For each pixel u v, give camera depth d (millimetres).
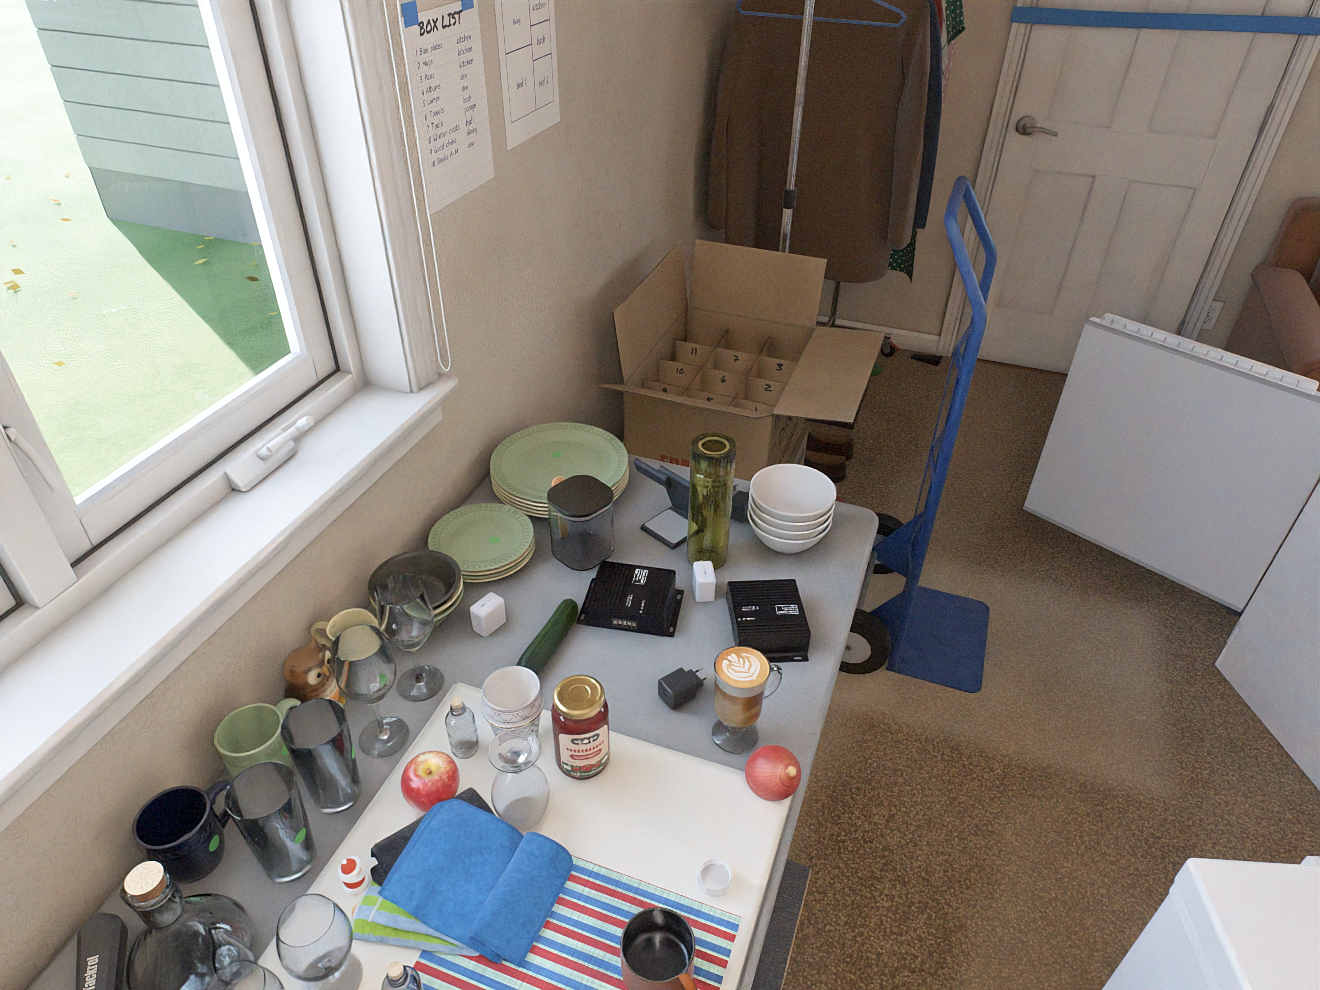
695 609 1466
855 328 3698
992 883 1870
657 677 1348
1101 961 1744
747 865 1090
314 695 1234
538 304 1829
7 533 946
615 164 2043
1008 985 1705
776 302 2336
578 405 2159
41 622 1007
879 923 1798
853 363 2140
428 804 1109
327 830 1137
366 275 1347
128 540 1101
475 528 1573
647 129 2181
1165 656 2392
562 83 1713
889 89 2337
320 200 1279
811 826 1970
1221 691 2297
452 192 1440
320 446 1331
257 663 1247
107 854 1065
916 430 3271
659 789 1174
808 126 2443
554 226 1819
